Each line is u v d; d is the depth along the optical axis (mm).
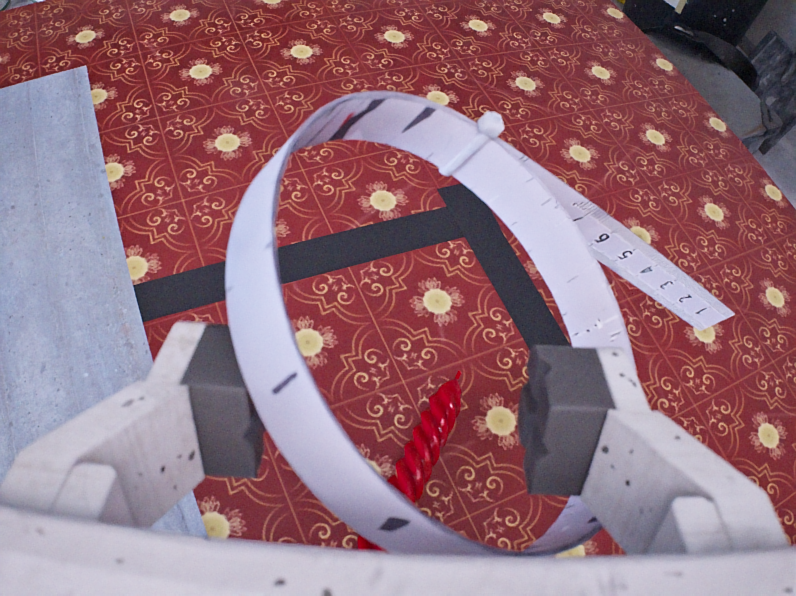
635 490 85
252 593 51
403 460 373
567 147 555
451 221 491
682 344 463
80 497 67
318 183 493
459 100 567
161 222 455
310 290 443
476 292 461
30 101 501
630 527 87
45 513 58
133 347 401
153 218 456
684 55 1531
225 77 544
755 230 540
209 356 93
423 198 500
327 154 510
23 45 540
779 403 447
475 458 396
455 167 137
